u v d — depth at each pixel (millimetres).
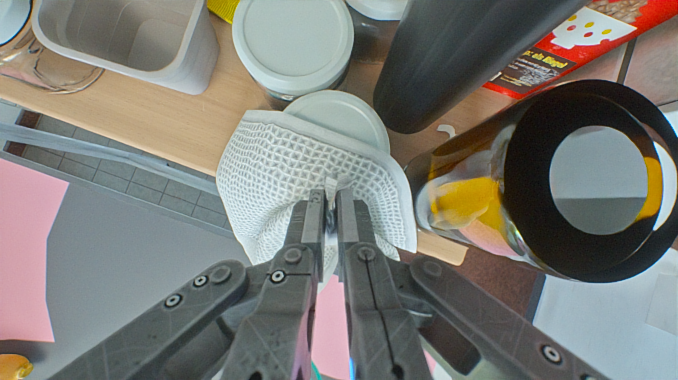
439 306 54
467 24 90
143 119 203
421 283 57
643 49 140
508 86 216
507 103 230
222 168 184
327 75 150
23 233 248
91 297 251
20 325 245
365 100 219
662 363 957
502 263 1162
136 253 256
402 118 186
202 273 58
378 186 148
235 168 170
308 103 147
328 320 270
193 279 56
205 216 1059
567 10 78
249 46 146
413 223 180
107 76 202
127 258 255
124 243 255
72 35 163
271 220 158
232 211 199
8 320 244
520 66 190
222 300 52
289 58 148
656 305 943
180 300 51
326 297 270
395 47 140
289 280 57
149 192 1044
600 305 944
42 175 251
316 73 148
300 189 140
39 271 248
